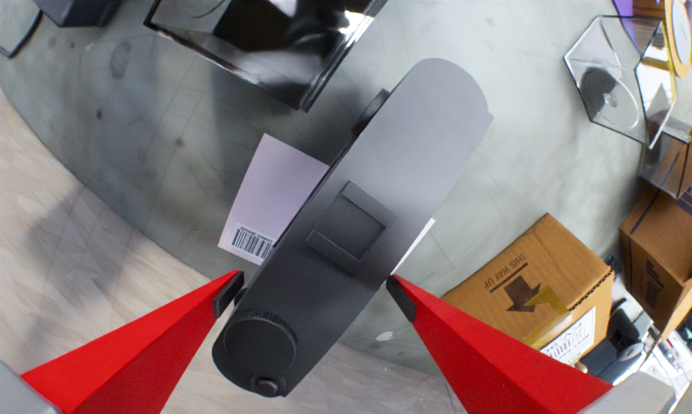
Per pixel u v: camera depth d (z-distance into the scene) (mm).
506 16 149
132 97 149
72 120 144
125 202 184
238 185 189
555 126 191
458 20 151
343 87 167
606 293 157
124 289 154
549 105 182
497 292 221
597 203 239
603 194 235
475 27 153
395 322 277
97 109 146
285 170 187
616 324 378
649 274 230
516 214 228
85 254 141
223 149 176
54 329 86
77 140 153
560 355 196
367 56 159
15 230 91
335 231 80
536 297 188
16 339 56
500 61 165
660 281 200
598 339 217
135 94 149
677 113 193
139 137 163
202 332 63
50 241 118
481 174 205
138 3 119
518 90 175
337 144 184
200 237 206
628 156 215
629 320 360
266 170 186
